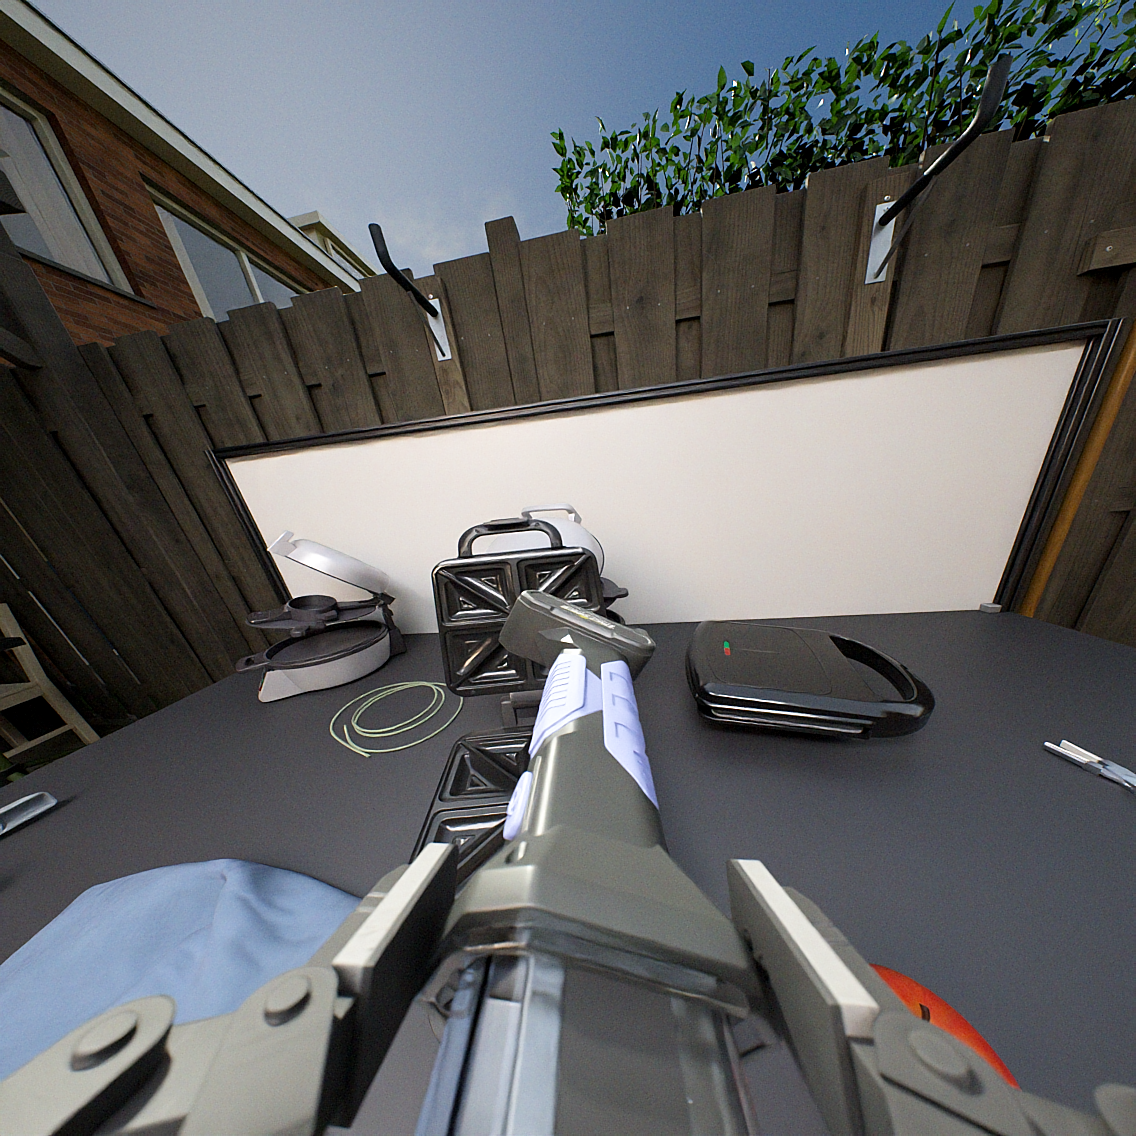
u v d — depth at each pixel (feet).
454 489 2.200
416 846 0.855
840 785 1.034
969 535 1.959
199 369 3.165
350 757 1.368
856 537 2.033
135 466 3.538
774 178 3.031
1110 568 2.824
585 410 1.936
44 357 3.025
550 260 2.518
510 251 2.528
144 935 0.781
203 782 1.313
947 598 2.111
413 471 2.185
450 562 1.262
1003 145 2.029
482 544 2.327
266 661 1.829
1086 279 2.198
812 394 1.784
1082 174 2.032
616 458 2.016
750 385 1.792
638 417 1.919
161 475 3.656
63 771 1.460
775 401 1.815
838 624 2.107
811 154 2.921
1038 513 1.822
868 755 1.131
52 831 1.156
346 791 1.200
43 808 1.217
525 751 1.176
